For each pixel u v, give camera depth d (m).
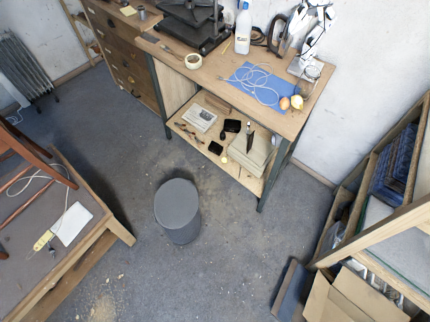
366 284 1.033
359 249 0.879
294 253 1.452
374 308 1.013
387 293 1.210
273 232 1.527
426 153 0.743
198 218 1.380
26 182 1.205
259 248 1.469
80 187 1.189
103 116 2.136
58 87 2.367
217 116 1.857
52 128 2.046
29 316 1.158
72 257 1.017
